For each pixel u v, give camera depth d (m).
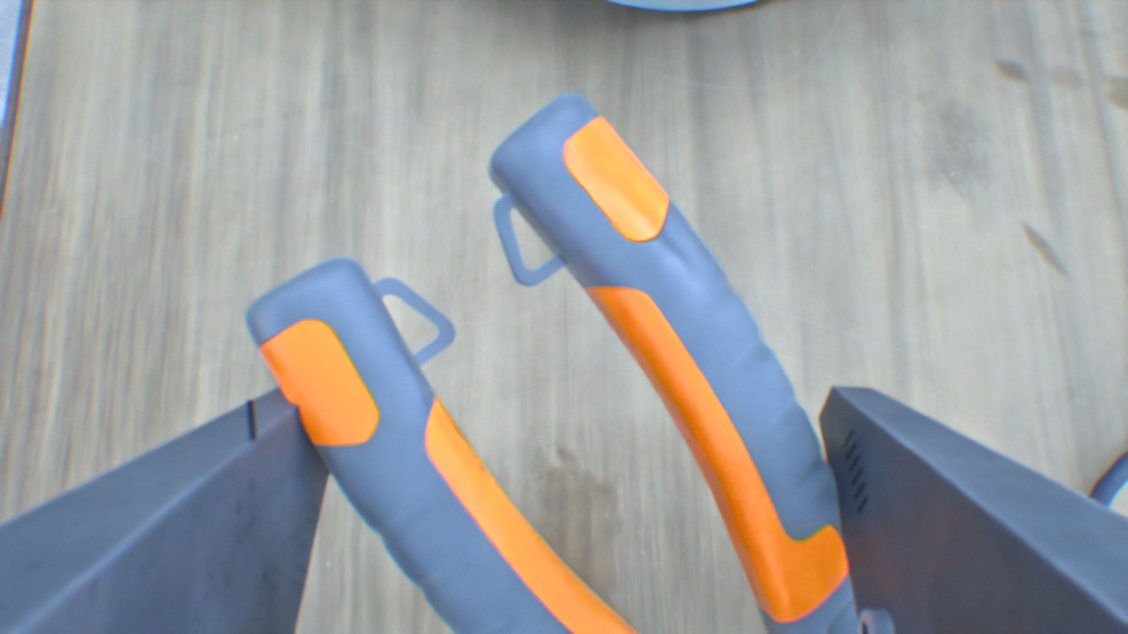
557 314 0.322
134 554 0.078
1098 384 0.312
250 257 0.328
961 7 0.349
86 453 0.312
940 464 0.101
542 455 0.309
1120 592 0.069
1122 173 0.331
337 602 0.299
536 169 0.125
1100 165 0.332
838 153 0.335
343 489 0.127
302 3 0.354
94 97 0.345
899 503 0.110
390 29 0.350
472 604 0.125
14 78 0.348
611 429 0.311
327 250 0.329
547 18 0.351
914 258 0.325
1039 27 0.346
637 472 0.308
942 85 0.341
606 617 0.132
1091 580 0.071
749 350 0.132
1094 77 0.341
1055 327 0.318
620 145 0.130
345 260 0.125
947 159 0.334
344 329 0.121
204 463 0.098
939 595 0.098
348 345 0.122
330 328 0.121
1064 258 0.324
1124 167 0.332
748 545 0.134
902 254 0.325
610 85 0.343
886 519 0.115
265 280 0.326
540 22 0.350
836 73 0.343
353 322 0.122
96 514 0.083
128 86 0.346
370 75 0.346
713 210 0.330
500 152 0.126
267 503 0.112
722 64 0.345
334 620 0.297
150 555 0.081
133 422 0.314
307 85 0.345
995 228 0.327
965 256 0.324
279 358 0.123
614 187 0.127
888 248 0.326
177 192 0.335
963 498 0.092
